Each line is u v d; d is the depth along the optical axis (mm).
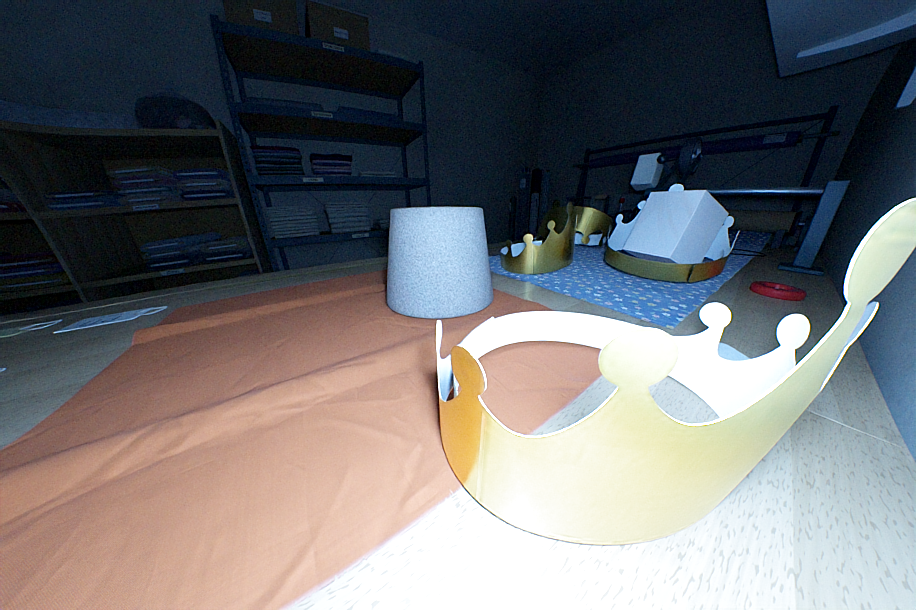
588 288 350
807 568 64
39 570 65
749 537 75
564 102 2510
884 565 64
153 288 1434
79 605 59
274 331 242
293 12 1127
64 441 109
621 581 69
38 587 62
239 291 388
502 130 2585
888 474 87
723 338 206
